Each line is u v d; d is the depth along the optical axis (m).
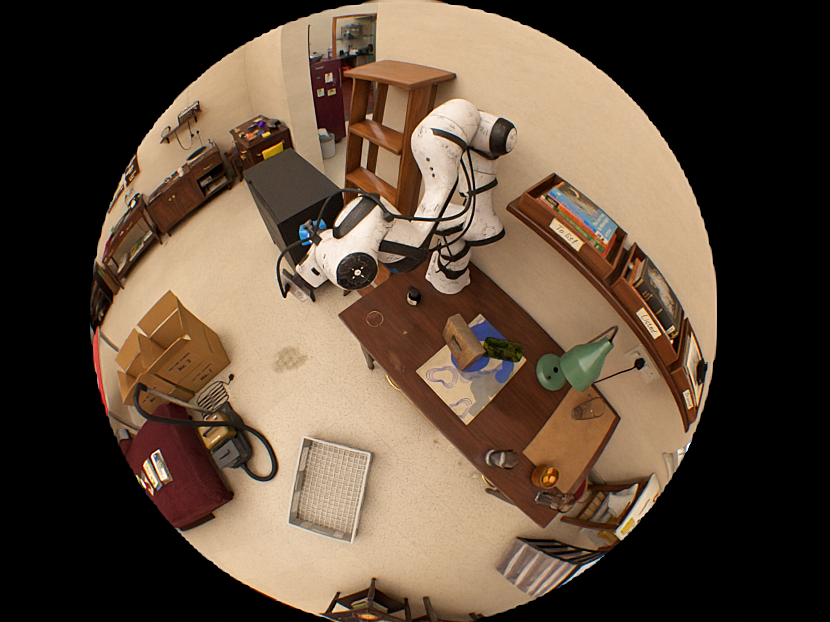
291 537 1.157
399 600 0.938
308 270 0.540
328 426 1.534
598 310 0.765
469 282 1.122
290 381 1.647
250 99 2.013
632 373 0.734
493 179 0.689
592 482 1.317
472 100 0.636
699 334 0.375
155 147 1.362
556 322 0.981
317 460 1.431
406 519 1.285
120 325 1.703
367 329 1.022
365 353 1.389
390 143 0.799
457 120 0.435
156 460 0.855
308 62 1.258
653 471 0.700
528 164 0.667
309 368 1.695
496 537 1.205
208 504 0.881
